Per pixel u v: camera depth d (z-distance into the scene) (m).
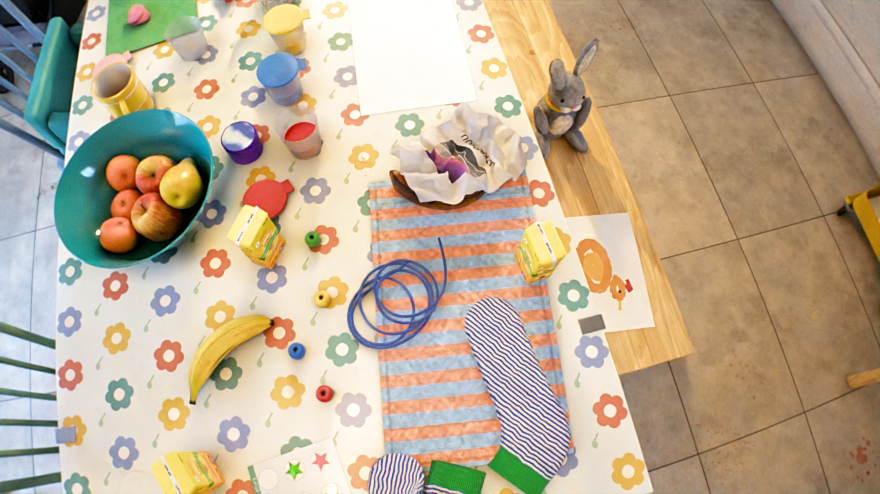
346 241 0.815
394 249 0.805
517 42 1.352
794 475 1.339
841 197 1.684
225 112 0.910
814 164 1.734
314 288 0.786
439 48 0.959
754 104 1.831
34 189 1.705
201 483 0.606
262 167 0.866
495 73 0.938
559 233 0.819
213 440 0.701
